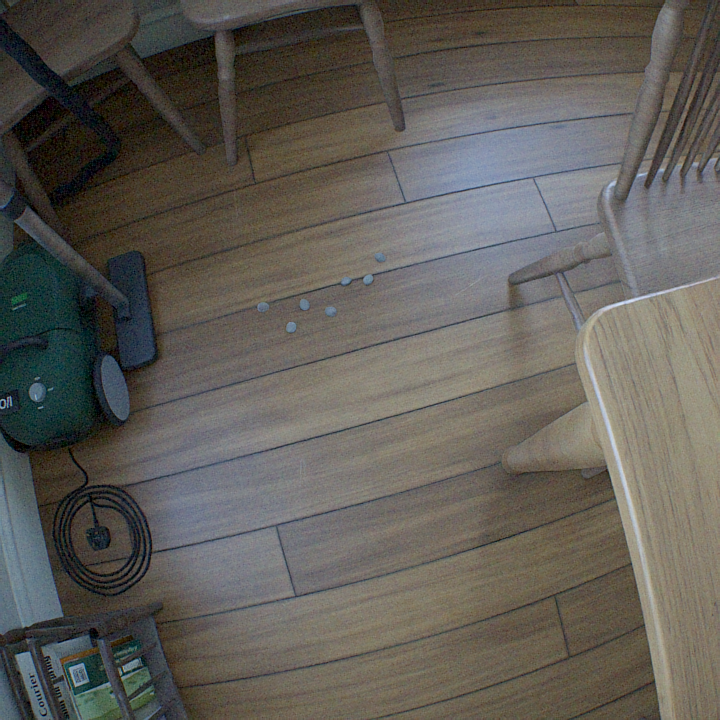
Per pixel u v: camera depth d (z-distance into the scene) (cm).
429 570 107.2
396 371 115.9
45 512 109.4
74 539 108.3
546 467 83.1
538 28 137.6
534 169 126.3
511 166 126.5
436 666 102.8
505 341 117.1
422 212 123.7
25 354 94.0
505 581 106.5
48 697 68.9
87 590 105.8
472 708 100.5
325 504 110.2
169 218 124.2
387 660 103.2
